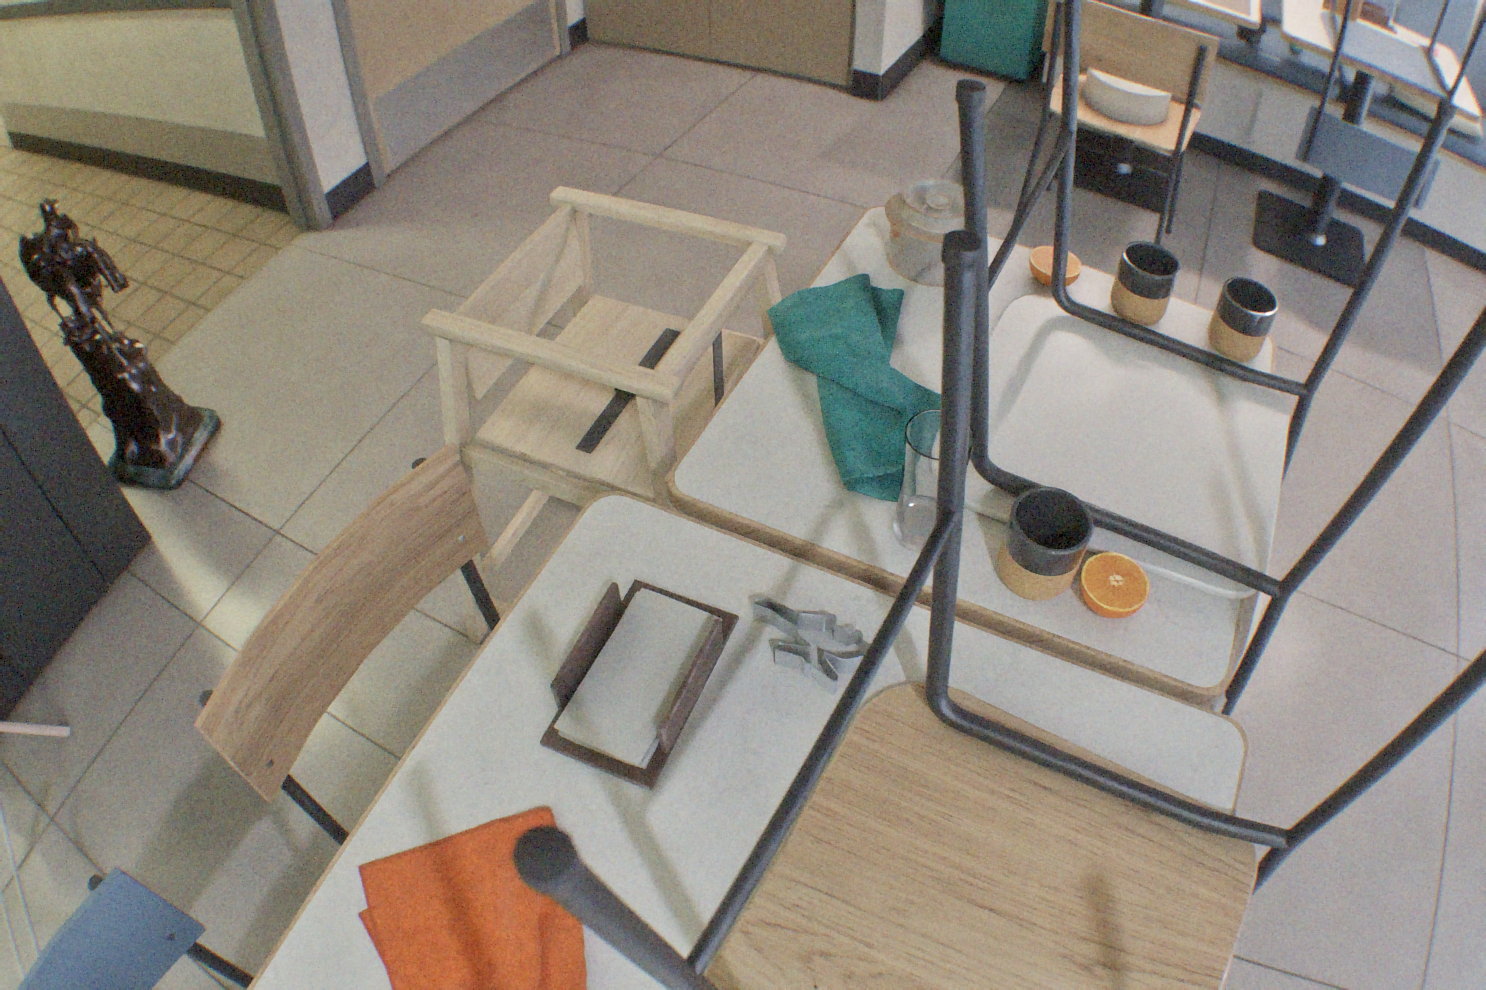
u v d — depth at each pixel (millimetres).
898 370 1128
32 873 1363
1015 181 2786
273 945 1349
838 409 1063
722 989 675
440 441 2079
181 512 1945
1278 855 726
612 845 764
